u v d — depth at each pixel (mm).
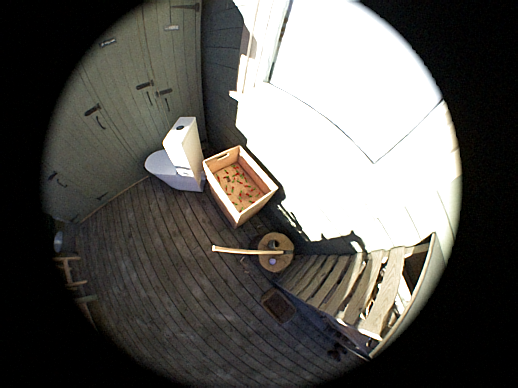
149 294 717
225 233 1237
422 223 180
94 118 434
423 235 174
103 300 439
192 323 677
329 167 451
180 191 1370
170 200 1287
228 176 1047
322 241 769
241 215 735
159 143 1142
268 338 688
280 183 887
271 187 893
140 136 907
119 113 594
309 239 899
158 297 732
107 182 878
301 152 599
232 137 1133
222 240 1193
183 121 799
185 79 798
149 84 614
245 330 726
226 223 1293
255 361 504
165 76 659
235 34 416
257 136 829
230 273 1035
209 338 617
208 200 1386
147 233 1035
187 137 770
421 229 184
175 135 710
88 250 640
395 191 260
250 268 1093
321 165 466
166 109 913
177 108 987
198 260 1040
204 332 647
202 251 1095
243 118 844
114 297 530
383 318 118
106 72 295
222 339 634
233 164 1138
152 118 880
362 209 376
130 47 292
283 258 862
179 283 874
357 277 416
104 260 692
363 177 381
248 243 1225
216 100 1009
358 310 221
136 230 1010
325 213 645
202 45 664
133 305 581
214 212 1330
